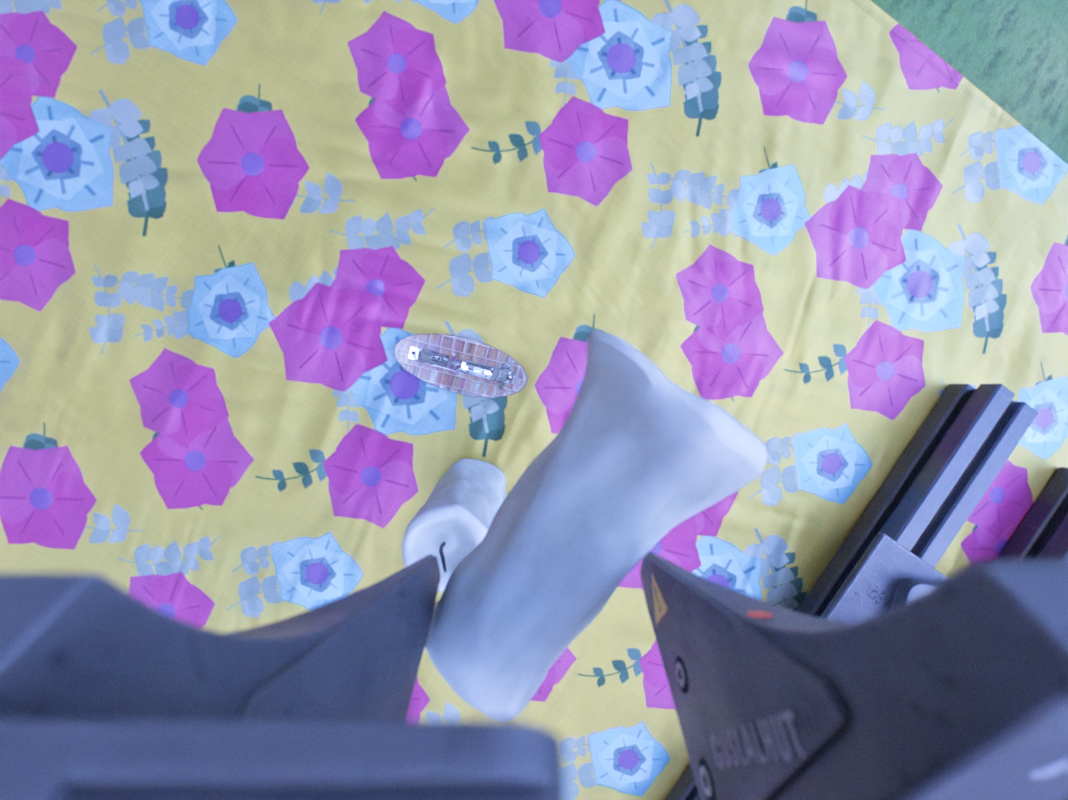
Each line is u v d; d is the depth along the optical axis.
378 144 0.319
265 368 0.323
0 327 0.311
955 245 0.347
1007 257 0.350
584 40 0.322
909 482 0.339
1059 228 0.351
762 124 0.333
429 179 0.322
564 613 0.121
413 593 0.118
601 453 0.112
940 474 0.315
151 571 0.327
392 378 0.329
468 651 0.124
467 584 0.129
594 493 0.115
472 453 0.335
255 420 0.325
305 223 0.319
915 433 0.354
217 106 0.311
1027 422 0.316
